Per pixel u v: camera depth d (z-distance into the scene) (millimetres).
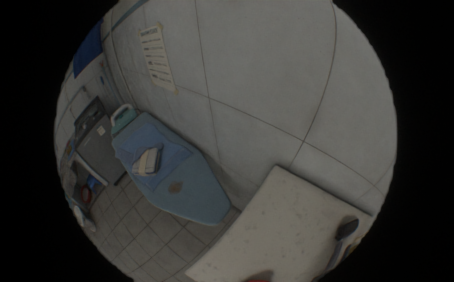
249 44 251
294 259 239
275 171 424
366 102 154
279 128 356
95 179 1327
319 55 178
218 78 373
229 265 255
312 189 370
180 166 716
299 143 342
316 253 229
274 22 185
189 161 732
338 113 220
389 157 126
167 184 654
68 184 667
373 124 159
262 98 330
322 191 359
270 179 409
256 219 338
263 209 355
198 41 318
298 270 204
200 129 647
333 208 313
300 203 350
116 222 1142
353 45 109
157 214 1289
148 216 1264
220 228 1204
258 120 387
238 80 337
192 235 1157
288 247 270
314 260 212
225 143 587
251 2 173
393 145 102
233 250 286
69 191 651
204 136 669
